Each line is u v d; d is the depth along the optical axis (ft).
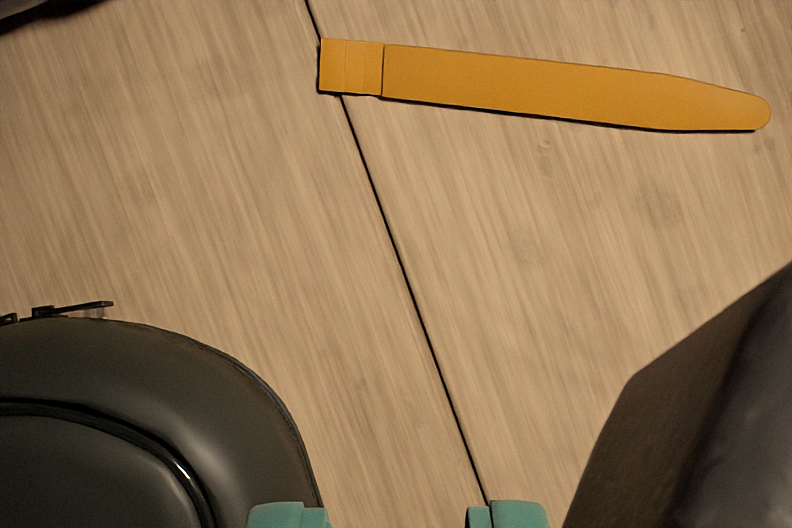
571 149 1.555
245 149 1.665
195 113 1.673
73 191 1.741
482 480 1.667
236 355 1.724
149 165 1.704
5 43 1.726
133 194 1.718
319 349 1.691
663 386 0.183
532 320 1.608
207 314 1.723
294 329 1.695
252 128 1.657
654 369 0.196
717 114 1.488
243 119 1.657
